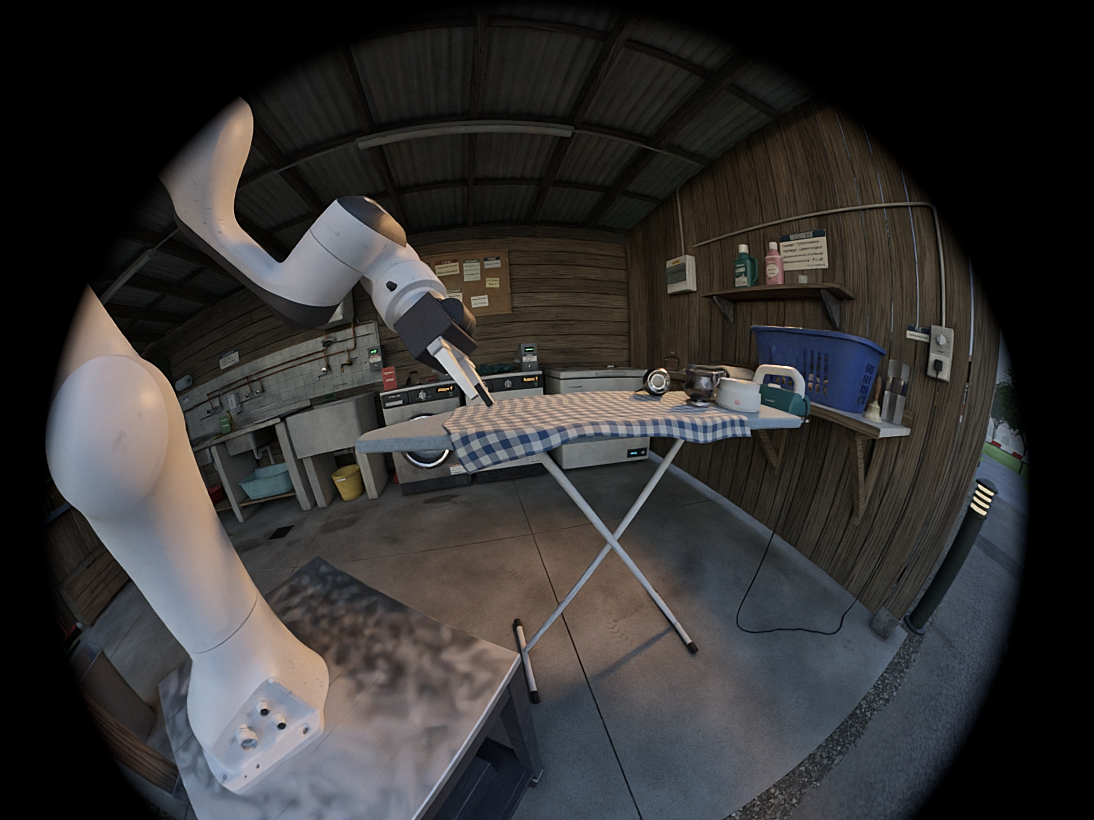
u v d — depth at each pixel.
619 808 0.528
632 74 0.491
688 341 1.935
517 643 1.102
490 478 2.475
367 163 1.019
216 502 2.144
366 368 2.367
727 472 1.833
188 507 0.130
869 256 0.485
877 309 0.568
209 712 0.132
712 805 0.469
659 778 0.587
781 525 1.407
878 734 0.394
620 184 1.487
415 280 0.272
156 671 0.610
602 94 0.675
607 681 0.920
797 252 0.829
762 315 1.222
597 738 0.737
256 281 0.186
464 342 0.313
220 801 0.095
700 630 1.052
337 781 0.171
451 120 0.814
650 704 0.815
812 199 0.581
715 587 1.250
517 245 2.161
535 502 2.140
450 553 1.656
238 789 0.116
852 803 0.262
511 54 0.399
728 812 0.433
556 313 2.526
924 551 0.541
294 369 2.165
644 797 0.544
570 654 1.040
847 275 0.637
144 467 0.076
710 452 1.979
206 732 0.121
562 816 0.527
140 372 0.064
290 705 0.204
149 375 0.071
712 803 0.474
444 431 0.528
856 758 0.378
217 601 0.158
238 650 0.170
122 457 0.059
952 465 0.399
